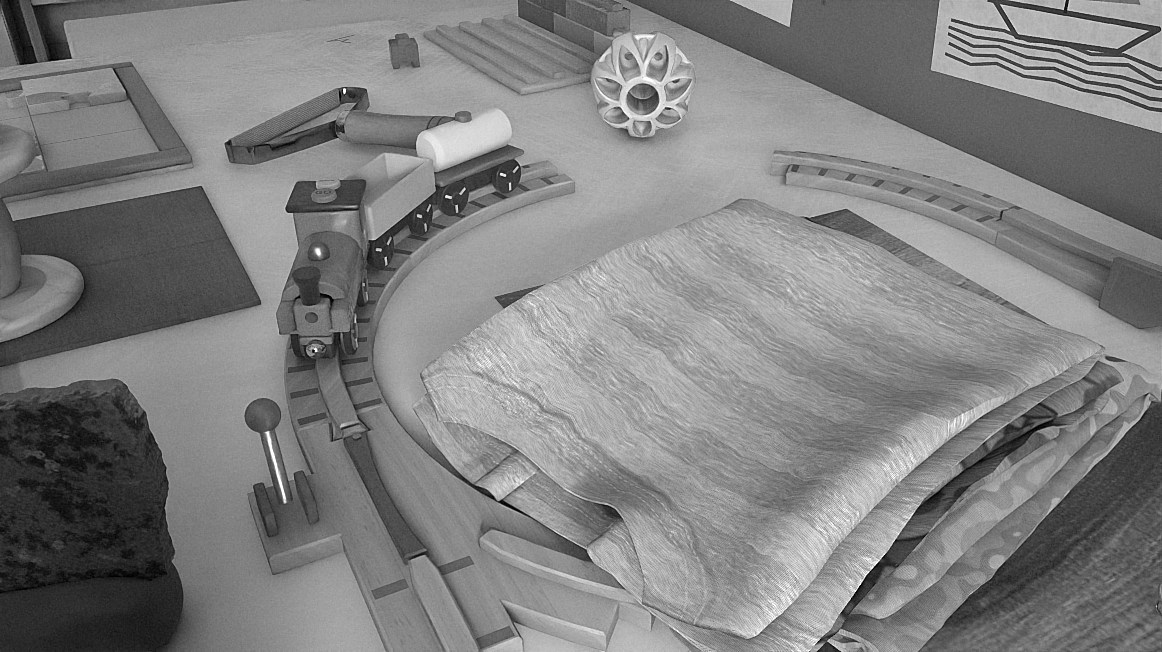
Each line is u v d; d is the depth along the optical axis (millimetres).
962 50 702
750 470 364
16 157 468
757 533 333
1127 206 617
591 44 886
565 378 417
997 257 566
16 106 778
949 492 355
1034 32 646
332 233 480
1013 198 633
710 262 472
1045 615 343
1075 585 354
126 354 487
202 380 468
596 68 699
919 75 744
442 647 320
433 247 574
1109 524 380
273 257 572
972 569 349
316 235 479
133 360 482
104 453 288
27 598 320
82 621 316
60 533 309
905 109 765
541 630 337
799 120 756
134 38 1381
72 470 292
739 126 746
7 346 488
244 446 425
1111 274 505
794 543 320
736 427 387
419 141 580
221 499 397
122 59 899
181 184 662
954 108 721
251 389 461
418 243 566
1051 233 560
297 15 1481
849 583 317
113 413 279
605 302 446
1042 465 376
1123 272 499
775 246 473
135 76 823
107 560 317
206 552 372
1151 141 593
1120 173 616
